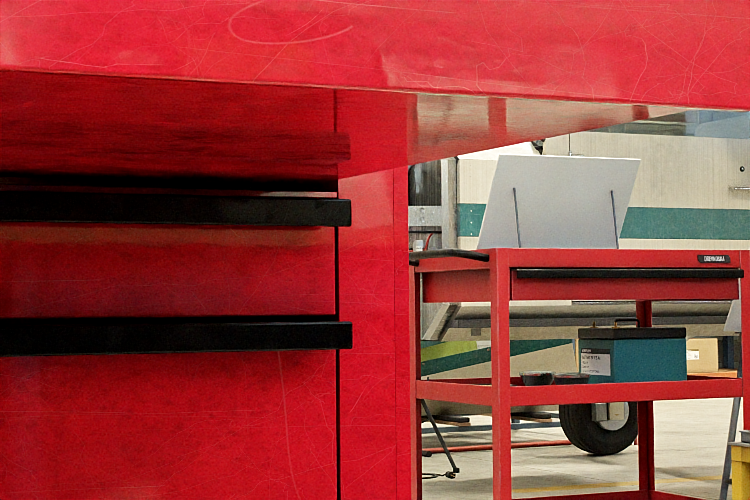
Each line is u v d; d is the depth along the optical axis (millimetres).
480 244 4120
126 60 604
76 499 1082
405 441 1191
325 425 1164
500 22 675
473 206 5662
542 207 4145
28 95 684
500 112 760
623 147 5948
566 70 688
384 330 1188
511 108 745
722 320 6141
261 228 1149
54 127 803
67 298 1086
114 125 797
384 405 1185
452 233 5651
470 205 5657
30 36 588
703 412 10880
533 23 682
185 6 615
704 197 6099
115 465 1095
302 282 1161
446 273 4313
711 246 6103
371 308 1184
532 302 5750
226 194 1139
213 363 1129
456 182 6186
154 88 666
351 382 1174
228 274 1136
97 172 1065
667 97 711
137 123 789
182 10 614
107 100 702
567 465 7335
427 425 9931
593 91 694
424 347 9266
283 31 632
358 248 1181
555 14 687
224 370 1132
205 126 805
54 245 1083
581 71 692
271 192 1154
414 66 657
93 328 1061
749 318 4318
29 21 588
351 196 1181
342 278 1175
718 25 725
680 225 6045
